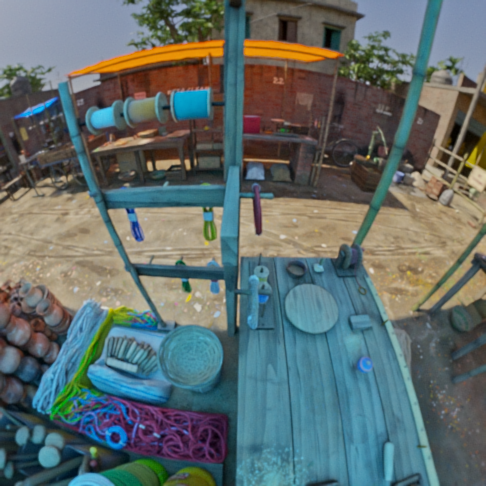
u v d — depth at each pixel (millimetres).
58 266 1873
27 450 384
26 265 1841
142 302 1622
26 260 1907
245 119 2804
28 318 1154
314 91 3547
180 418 871
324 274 873
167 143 2940
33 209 2985
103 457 500
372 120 3800
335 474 299
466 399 739
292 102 3783
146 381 1005
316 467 326
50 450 386
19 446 404
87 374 1029
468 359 977
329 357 589
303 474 315
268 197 522
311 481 296
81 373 987
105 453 552
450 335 1208
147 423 750
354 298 768
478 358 946
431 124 3457
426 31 264
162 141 2914
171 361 924
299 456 358
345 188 3436
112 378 924
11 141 3731
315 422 432
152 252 2093
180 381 830
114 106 451
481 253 940
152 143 2916
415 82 397
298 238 2294
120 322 1422
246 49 2330
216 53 2658
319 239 2287
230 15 300
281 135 2967
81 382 951
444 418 706
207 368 920
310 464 335
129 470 446
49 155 2871
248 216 2614
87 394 883
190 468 616
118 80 3243
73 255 2021
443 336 1221
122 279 1801
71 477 399
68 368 931
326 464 328
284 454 367
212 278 1011
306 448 374
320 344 628
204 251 2117
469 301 1444
